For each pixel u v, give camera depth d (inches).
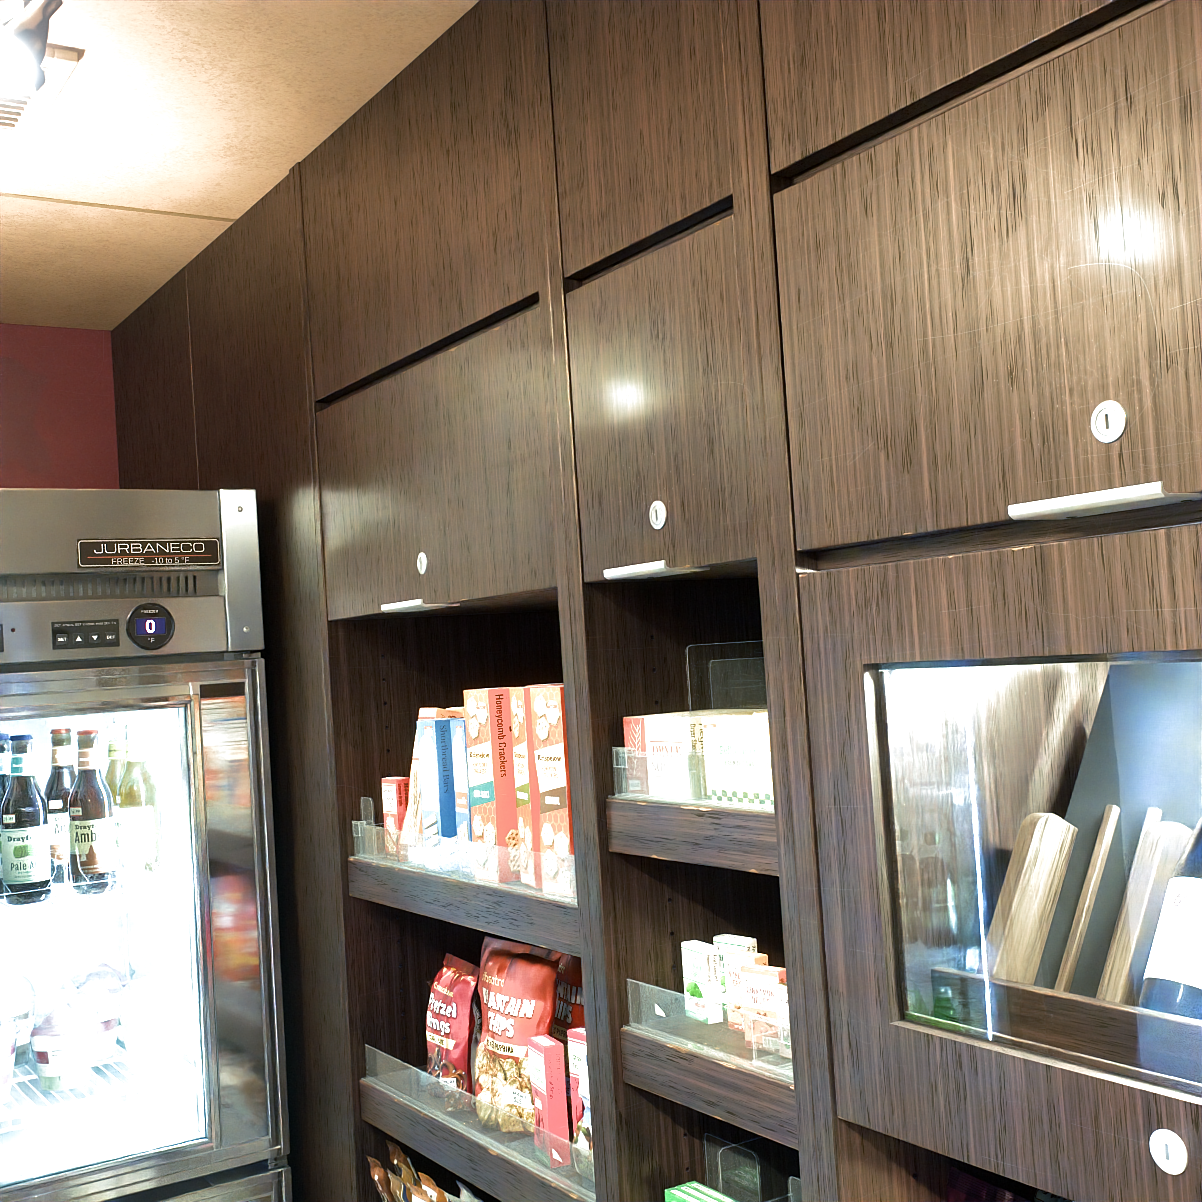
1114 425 34.39
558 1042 61.69
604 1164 54.93
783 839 45.28
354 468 72.92
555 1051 61.26
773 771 45.57
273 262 81.66
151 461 103.74
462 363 62.60
